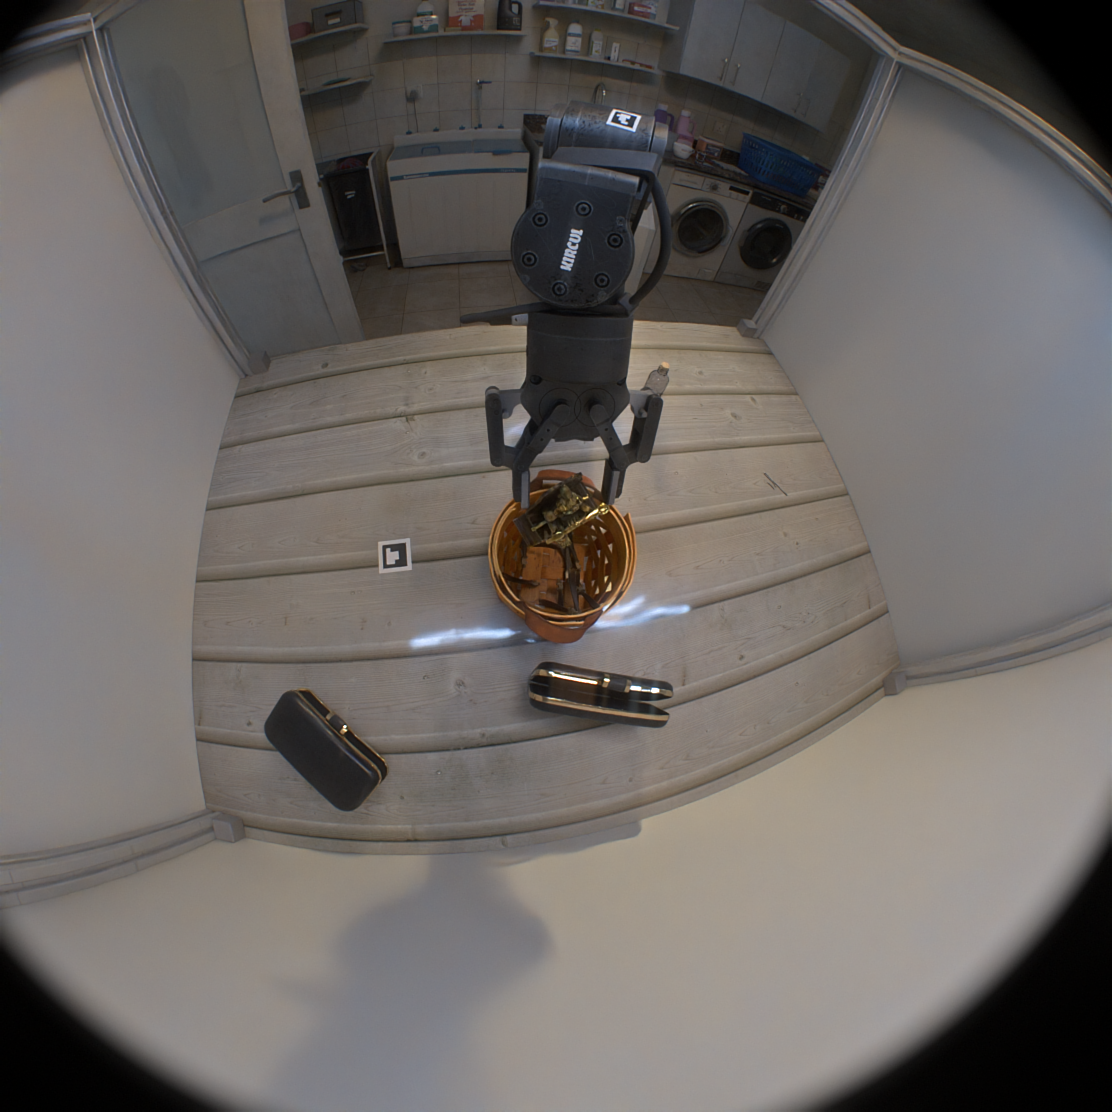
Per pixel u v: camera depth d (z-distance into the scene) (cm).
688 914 17.8
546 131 15.4
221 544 55.4
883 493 56.2
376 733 45.3
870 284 47.8
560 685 49.6
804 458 69.3
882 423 54.2
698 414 71.9
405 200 173.8
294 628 50.7
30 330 16.6
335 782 37.6
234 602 51.4
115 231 26.4
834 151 148.9
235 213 84.8
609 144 15.2
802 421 74.0
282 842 35.5
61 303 20.7
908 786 19.2
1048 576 18.3
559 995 11.1
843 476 67.3
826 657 51.2
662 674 50.7
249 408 68.1
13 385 15.7
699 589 56.5
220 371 63.6
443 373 72.9
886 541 55.9
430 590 54.9
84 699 22.1
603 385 26.9
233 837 31.9
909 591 49.5
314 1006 7.4
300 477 61.7
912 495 48.7
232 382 68.6
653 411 28.2
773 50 79.6
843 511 64.2
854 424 61.9
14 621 14.8
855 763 31.2
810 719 46.6
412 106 145.8
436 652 51.0
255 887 22.1
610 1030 6.9
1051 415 16.8
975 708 21.9
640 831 37.4
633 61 118.5
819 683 49.2
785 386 78.5
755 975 8.0
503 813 41.4
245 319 128.5
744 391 76.1
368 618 52.4
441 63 121.5
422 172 159.3
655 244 208.1
